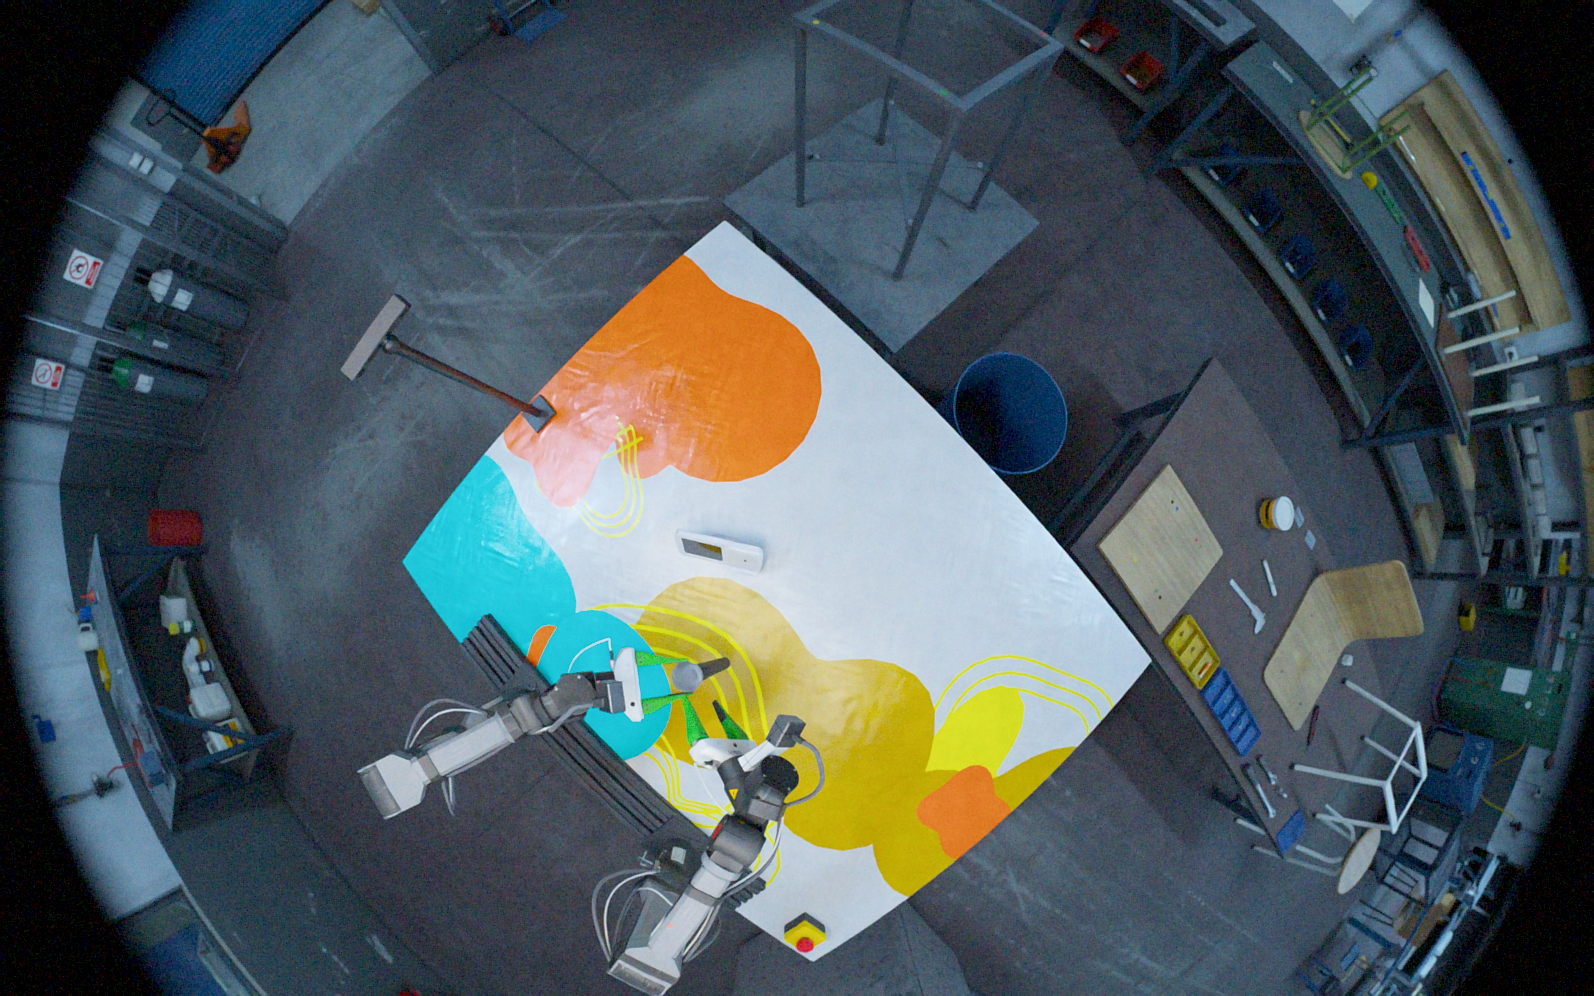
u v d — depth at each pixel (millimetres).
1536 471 708
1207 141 1678
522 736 639
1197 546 1204
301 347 1820
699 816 958
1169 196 1865
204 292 1414
